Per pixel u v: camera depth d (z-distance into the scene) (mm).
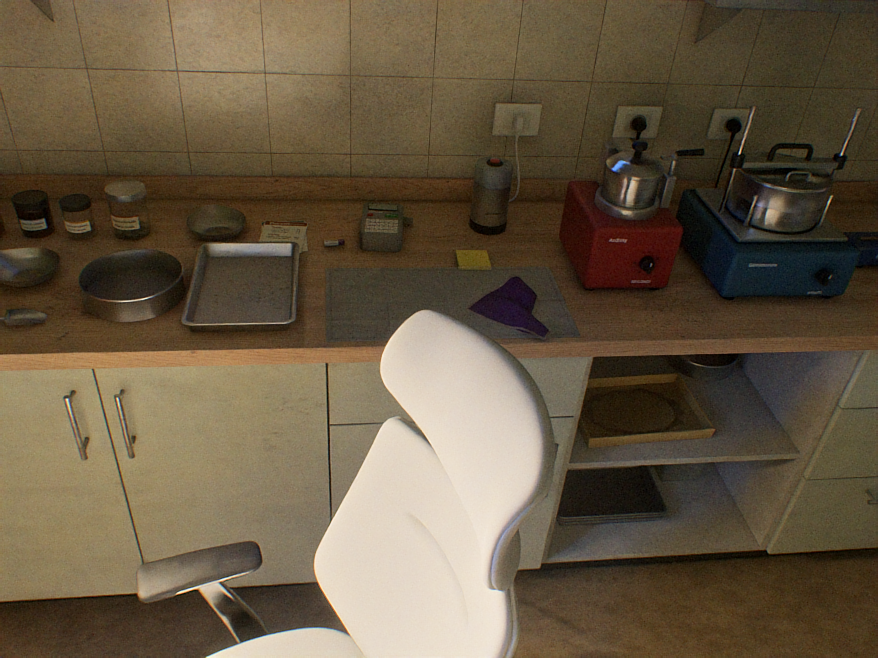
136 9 1702
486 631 881
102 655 1891
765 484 2114
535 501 731
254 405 1599
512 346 1561
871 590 2196
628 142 1721
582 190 1763
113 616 1977
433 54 1838
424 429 969
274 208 1955
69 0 1675
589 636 2020
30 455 1607
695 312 1694
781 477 2037
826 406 1844
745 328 1656
